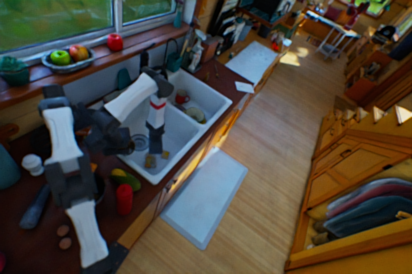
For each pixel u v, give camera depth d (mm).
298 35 5957
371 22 5986
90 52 981
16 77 749
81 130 777
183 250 1628
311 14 6033
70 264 692
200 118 1534
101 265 601
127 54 1111
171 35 1381
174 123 1336
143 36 1271
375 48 4207
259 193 2169
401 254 1016
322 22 6019
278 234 1942
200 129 1236
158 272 1494
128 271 1448
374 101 3899
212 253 1675
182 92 1603
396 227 1119
